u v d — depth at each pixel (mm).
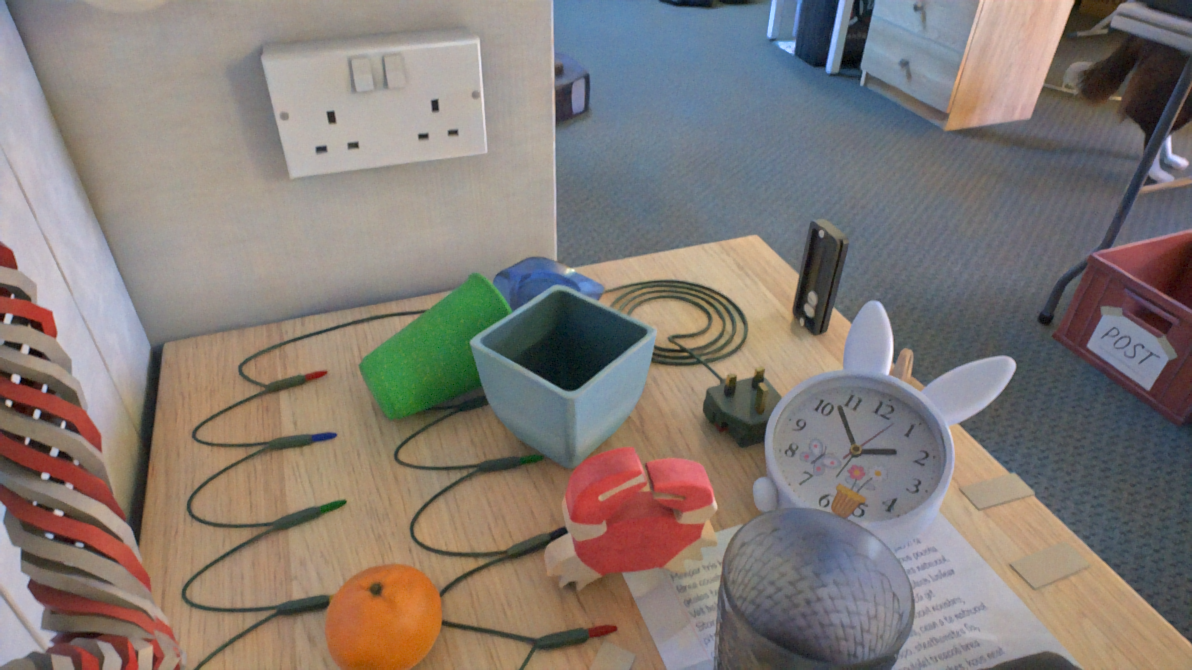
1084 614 436
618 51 3668
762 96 3210
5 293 214
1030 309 1994
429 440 540
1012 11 2720
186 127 546
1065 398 1719
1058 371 1794
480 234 677
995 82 2884
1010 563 462
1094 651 418
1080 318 1816
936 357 1830
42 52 491
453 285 698
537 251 708
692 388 587
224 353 614
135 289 600
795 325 654
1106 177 2629
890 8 3051
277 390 578
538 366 548
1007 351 1852
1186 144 2864
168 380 587
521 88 613
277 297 645
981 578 454
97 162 539
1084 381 1766
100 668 180
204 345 622
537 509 492
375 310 664
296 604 427
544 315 535
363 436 542
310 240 626
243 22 520
